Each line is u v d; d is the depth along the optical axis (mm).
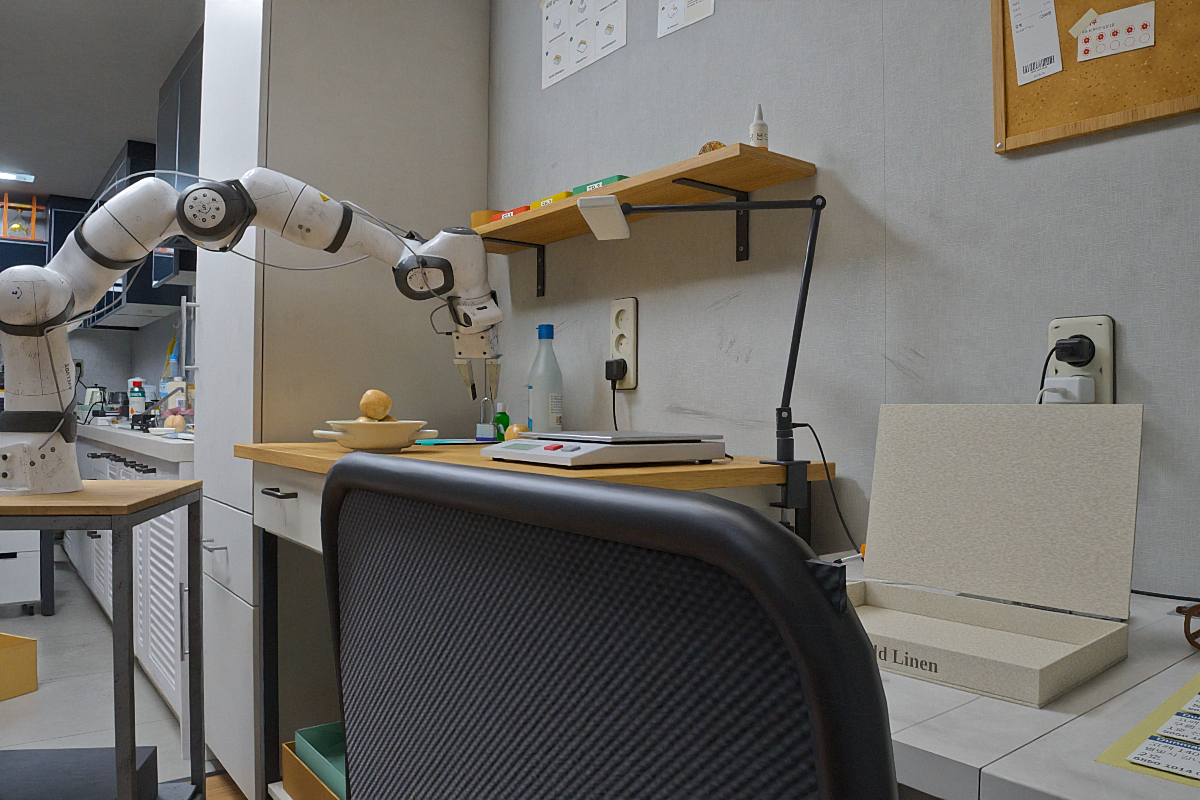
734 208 1210
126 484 1610
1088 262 981
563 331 1827
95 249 1448
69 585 4250
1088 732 509
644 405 1615
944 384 1129
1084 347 954
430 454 1382
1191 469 892
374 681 501
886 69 1200
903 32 1178
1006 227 1061
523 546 359
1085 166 983
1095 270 974
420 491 414
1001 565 748
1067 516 714
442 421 2013
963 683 592
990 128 1077
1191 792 422
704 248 1492
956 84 1115
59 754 1586
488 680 391
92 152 4750
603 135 1724
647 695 300
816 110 1300
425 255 1629
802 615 234
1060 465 726
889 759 231
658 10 1592
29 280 1358
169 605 2300
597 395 1731
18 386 1413
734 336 1433
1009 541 747
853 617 236
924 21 1151
